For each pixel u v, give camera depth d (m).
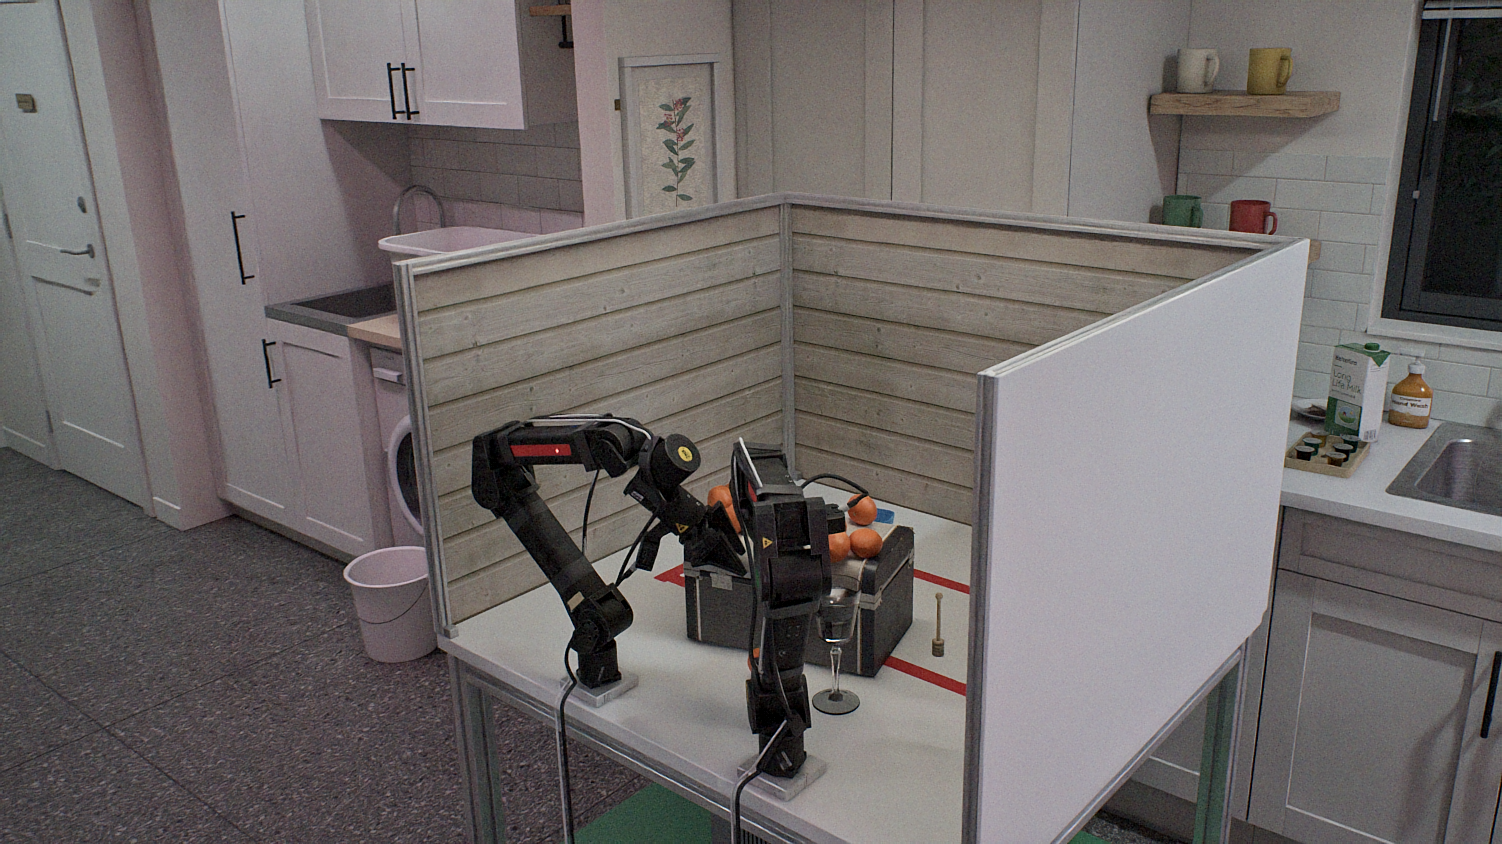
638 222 2.234
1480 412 2.578
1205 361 1.646
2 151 4.761
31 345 5.054
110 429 4.803
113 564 4.276
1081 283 2.169
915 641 2.013
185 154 4.131
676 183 2.791
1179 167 2.850
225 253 4.128
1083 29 2.354
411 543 3.944
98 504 4.828
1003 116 2.469
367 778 3.018
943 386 2.420
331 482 4.062
